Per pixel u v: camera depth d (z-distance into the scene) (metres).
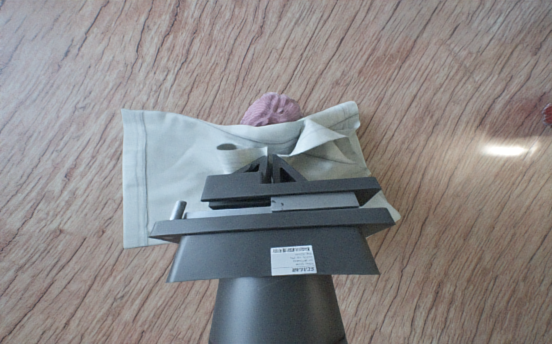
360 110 0.198
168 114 0.152
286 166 0.119
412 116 0.207
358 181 0.077
